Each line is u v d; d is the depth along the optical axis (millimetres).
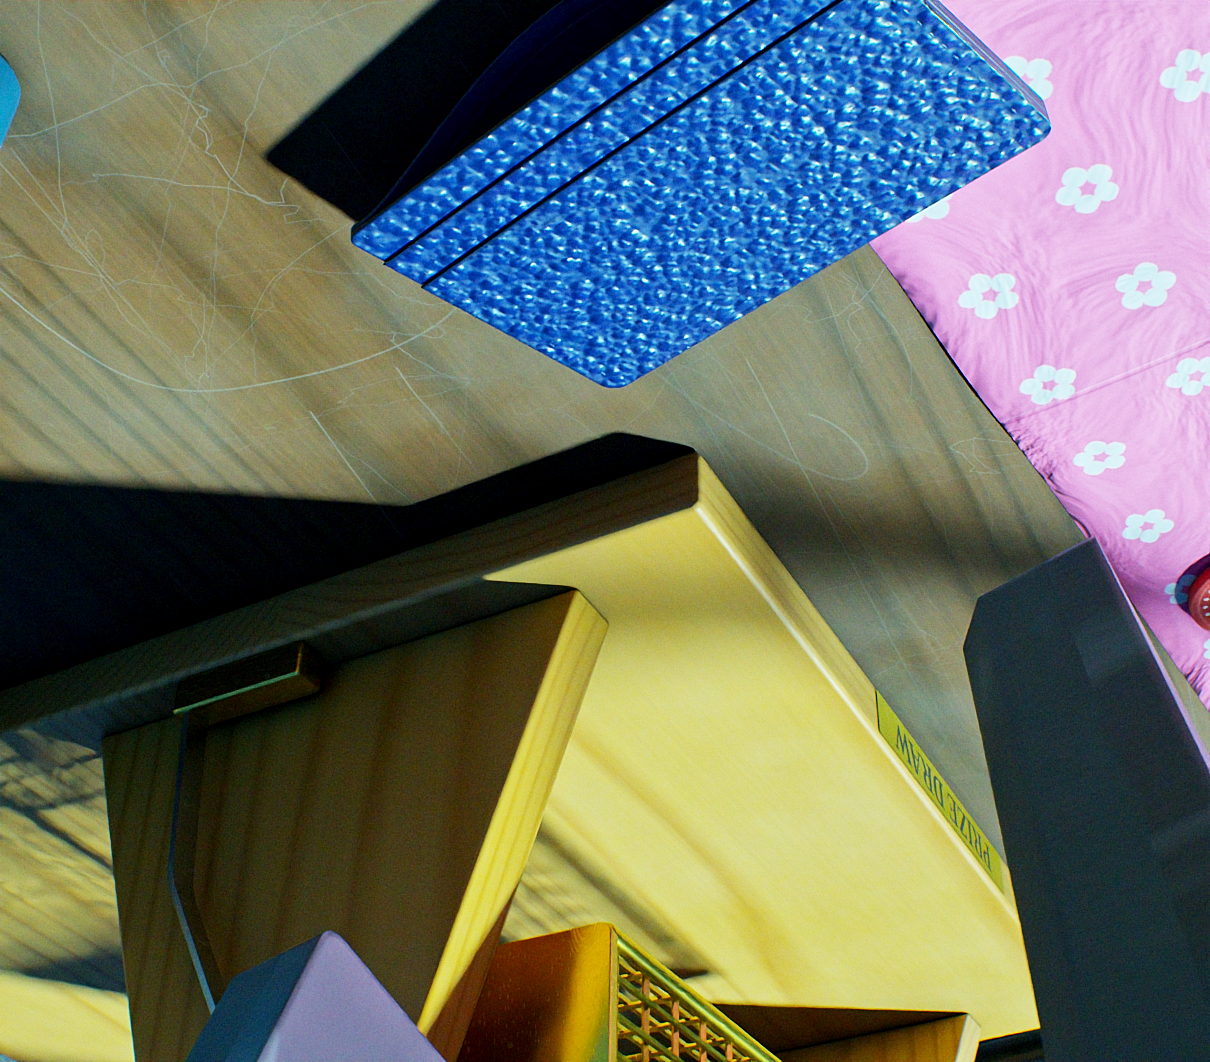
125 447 372
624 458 372
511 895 358
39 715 431
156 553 401
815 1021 563
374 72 295
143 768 418
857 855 473
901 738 442
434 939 343
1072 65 289
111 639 429
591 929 361
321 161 311
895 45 271
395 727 383
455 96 299
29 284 335
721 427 364
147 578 409
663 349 338
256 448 372
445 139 296
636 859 476
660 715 420
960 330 339
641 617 389
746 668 404
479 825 354
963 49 273
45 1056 611
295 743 396
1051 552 394
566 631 376
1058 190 311
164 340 347
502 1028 358
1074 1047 53
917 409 358
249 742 404
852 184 300
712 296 324
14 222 322
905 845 468
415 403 360
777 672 405
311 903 365
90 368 353
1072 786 68
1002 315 335
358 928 355
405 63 294
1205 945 53
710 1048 388
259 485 382
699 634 393
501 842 356
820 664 403
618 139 286
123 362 352
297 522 391
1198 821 60
